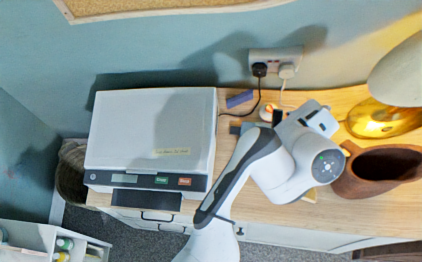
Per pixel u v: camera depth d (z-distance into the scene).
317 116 0.719
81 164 2.151
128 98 1.231
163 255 1.977
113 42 1.149
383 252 1.298
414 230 0.943
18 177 1.852
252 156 0.694
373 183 0.851
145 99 1.201
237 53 1.037
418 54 0.765
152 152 1.167
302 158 0.669
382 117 0.980
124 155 1.211
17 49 1.299
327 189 1.034
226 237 0.717
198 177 1.109
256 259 1.751
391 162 0.916
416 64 0.766
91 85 1.477
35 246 1.499
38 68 1.414
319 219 1.037
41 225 1.498
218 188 0.733
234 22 0.896
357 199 0.993
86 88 1.512
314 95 1.079
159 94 1.180
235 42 0.984
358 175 0.992
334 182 0.960
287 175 0.696
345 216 1.001
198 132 1.105
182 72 1.242
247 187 1.164
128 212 1.517
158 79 1.328
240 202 1.170
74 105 1.704
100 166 1.249
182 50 1.108
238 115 1.197
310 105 0.784
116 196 1.318
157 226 1.813
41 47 1.259
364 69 1.002
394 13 0.850
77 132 2.062
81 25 1.090
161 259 1.979
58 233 1.652
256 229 1.352
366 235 0.980
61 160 2.019
